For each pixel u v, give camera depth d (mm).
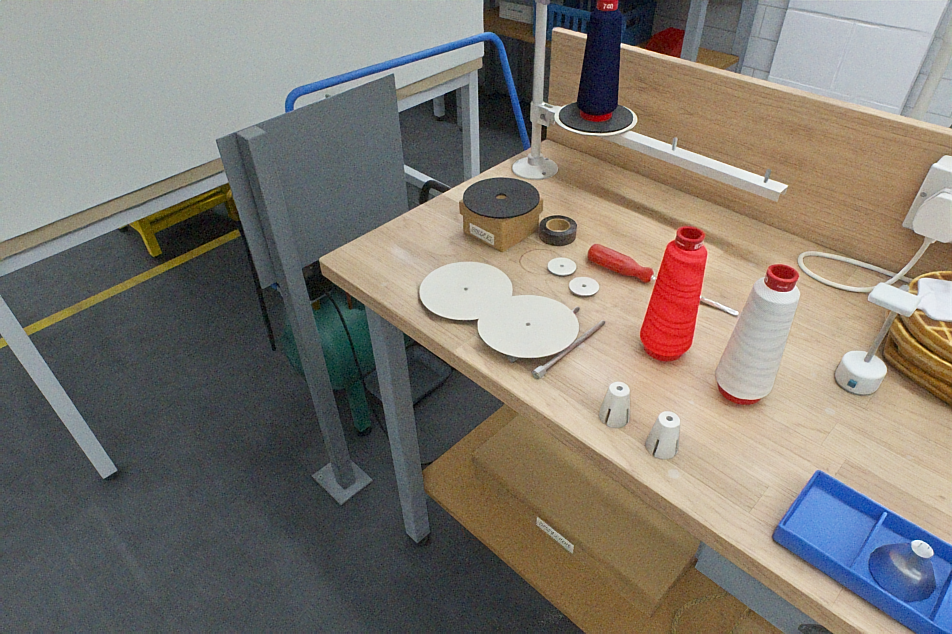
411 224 1003
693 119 977
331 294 1538
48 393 1388
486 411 1751
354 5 1465
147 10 1170
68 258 2359
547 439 1326
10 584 1411
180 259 2332
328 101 1067
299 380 1859
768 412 700
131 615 1352
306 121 1054
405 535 1477
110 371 1907
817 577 559
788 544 575
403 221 1011
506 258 929
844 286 847
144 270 2288
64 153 1181
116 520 1526
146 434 1722
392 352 1044
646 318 748
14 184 1147
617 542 1148
